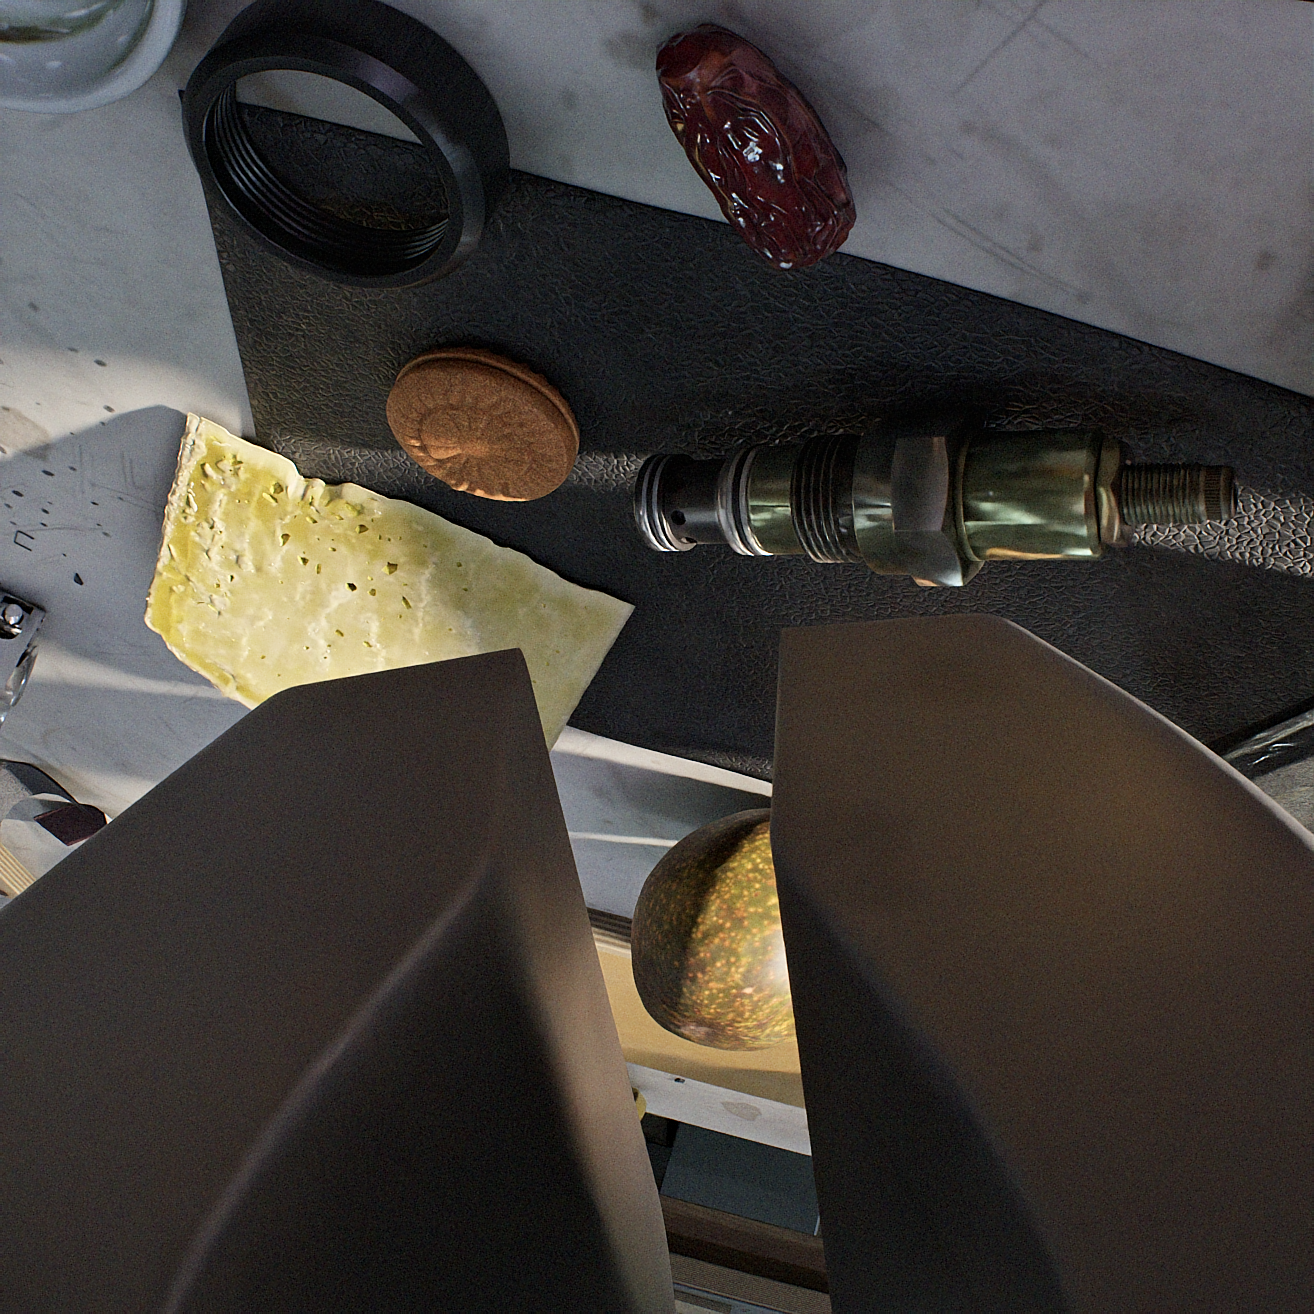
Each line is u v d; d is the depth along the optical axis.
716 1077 0.774
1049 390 0.296
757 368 0.315
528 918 0.071
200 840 0.070
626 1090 0.109
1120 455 0.284
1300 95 0.222
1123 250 0.261
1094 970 0.052
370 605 0.425
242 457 0.394
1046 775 0.065
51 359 0.387
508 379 0.328
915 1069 0.052
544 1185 0.072
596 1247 0.079
